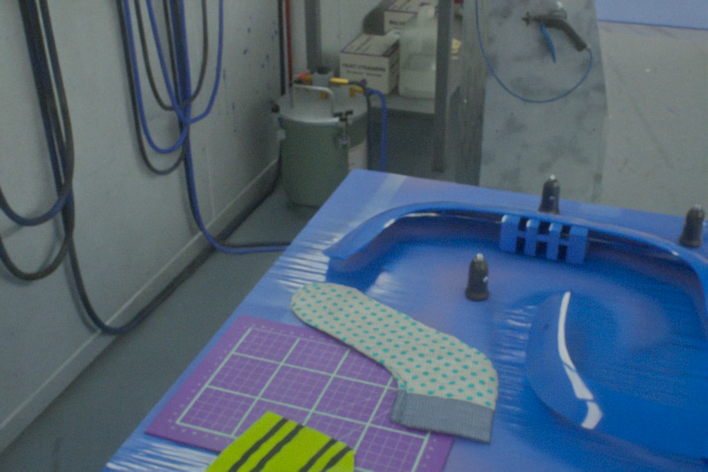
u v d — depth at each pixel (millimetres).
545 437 720
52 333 1895
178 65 2136
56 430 1836
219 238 2491
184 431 725
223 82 2447
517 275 931
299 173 2527
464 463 694
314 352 815
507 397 763
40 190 1781
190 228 2402
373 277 932
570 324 856
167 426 730
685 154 2993
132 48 1940
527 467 690
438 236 1004
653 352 816
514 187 2264
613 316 867
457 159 2677
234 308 2217
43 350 1875
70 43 1796
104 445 1796
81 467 1743
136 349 2074
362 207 1067
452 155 2999
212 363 802
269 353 814
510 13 2042
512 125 2179
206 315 2192
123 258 2111
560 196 2280
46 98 1713
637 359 808
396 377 779
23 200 1737
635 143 3075
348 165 2518
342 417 738
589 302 887
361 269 945
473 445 712
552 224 940
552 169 2241
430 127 2831
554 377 739
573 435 722
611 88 3543
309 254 972
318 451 700
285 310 879
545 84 2129
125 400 1916
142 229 2170
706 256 962
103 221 2008
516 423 735
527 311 875
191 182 2293
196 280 2331
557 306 822
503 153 2216
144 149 2076
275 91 2784
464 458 699
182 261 2368
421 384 766
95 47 1877
